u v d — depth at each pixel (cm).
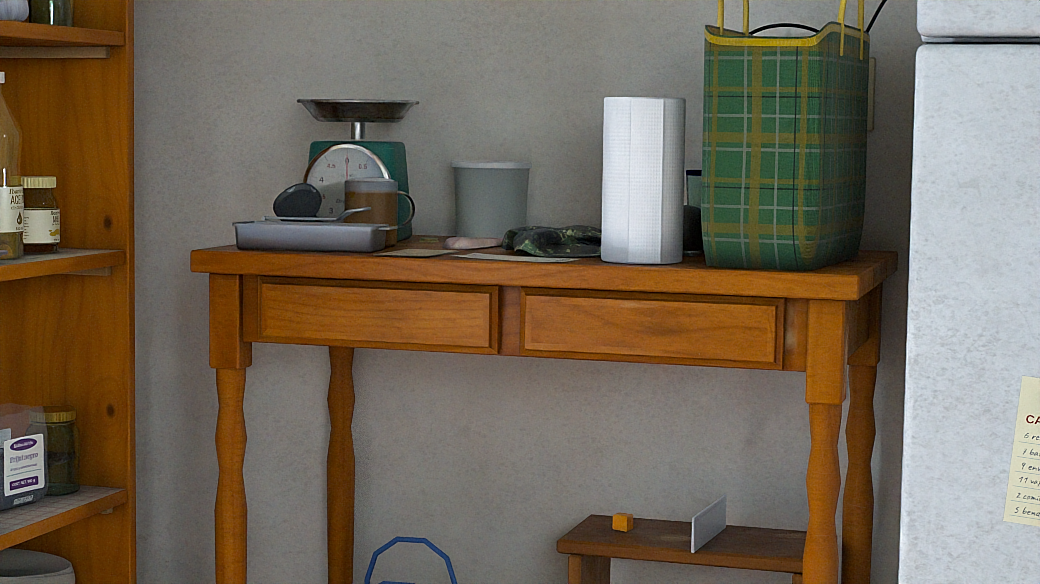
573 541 275.3
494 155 300.1
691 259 256.2
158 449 322.9
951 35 207.1
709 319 239.7
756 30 266.0
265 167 312.4
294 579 317.1
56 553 293.6
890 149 281.1
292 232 261.7
